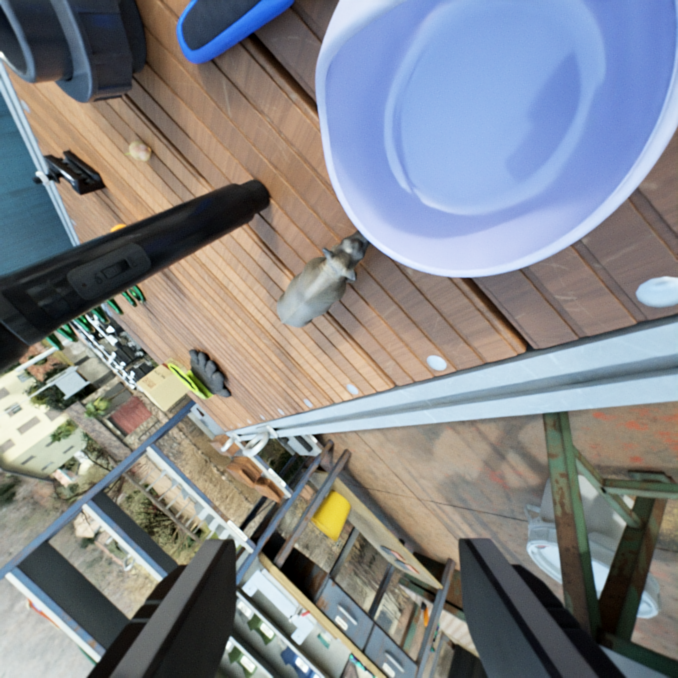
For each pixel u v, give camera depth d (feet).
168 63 0.787
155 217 0.649
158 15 0.716
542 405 0.722
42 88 1.296
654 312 0.487
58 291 0.518
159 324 2.649
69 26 0.635
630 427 2.684
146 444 5.789
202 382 2.770
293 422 1.997
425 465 5.401
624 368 0.599
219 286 1.428
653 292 0.467
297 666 6.901
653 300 0.473
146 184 1.253
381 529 7.086
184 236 0.671
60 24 0.643
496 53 0.387
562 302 0.561
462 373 0.826
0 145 2.272
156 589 0.210
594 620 1.796
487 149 0.452
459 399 0.944
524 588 0.184
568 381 0.687
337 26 0.290
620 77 0.328
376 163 0.527
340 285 0.721
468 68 0.411
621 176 0.301
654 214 0.425
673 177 0.390
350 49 0.379
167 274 1.753
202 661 0.189
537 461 3.640
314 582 6.151
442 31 0.403
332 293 0.714
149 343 3.534
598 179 0.353
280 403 1.931
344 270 0.645
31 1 0.599
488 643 0.196
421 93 0.460
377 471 6.972
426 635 6.556
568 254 0.510
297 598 5.831
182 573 0.207
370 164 0.523
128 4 0.716
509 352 0.693
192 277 1.563
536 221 0.427
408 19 0.391
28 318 0.491
